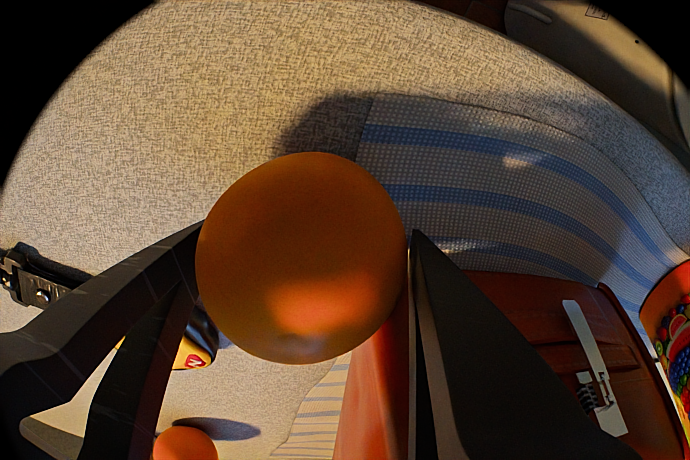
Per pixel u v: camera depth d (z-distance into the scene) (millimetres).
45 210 78
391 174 97
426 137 88
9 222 74
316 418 213
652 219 116
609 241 126
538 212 112
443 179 100
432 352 54
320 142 87
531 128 86
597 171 98
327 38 63
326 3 55
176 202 93
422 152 92
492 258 128
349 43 65
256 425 224
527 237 121
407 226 113
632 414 89
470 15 616
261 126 80
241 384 179
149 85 61
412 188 101
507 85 76
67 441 278
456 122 85
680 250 134
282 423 224
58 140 62
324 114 80
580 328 97
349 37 63
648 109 355
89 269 104
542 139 89
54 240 89
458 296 60
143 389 66
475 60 70
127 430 62
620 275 145
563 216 114
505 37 68
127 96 61
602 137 88
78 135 64
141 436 65
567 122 84
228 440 246
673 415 94
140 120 69
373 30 62
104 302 52
